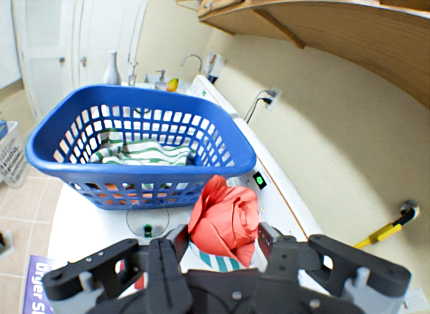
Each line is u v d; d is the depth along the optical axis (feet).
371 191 0.854
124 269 0.213
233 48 2.902
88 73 3.590
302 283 0.814
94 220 0.890
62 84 3.305
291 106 1.691
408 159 0.564
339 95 1.118
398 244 0.530
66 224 0.743
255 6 0.859
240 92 2.694
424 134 0.428
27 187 2.321
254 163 0.939
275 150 1.950
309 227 0.967
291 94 1.676
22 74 2.049
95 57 3.317
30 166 2.660
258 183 1.424
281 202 1.190
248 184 1.522
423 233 0.362
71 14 1.861
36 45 1.828
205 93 2.785
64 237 0.673
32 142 0.390
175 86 2.902
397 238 0.553
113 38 3.153
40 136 0.458
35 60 2.124
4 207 1.505
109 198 0.808
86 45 2.873
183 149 1.543
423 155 0.444
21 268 1.081
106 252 0.174
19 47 1.434
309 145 1.482
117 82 1.499
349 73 0.973
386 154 0.745
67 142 0.737
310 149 1.471
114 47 3.388
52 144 0.569
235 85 2.847
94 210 0.943
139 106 1.269
